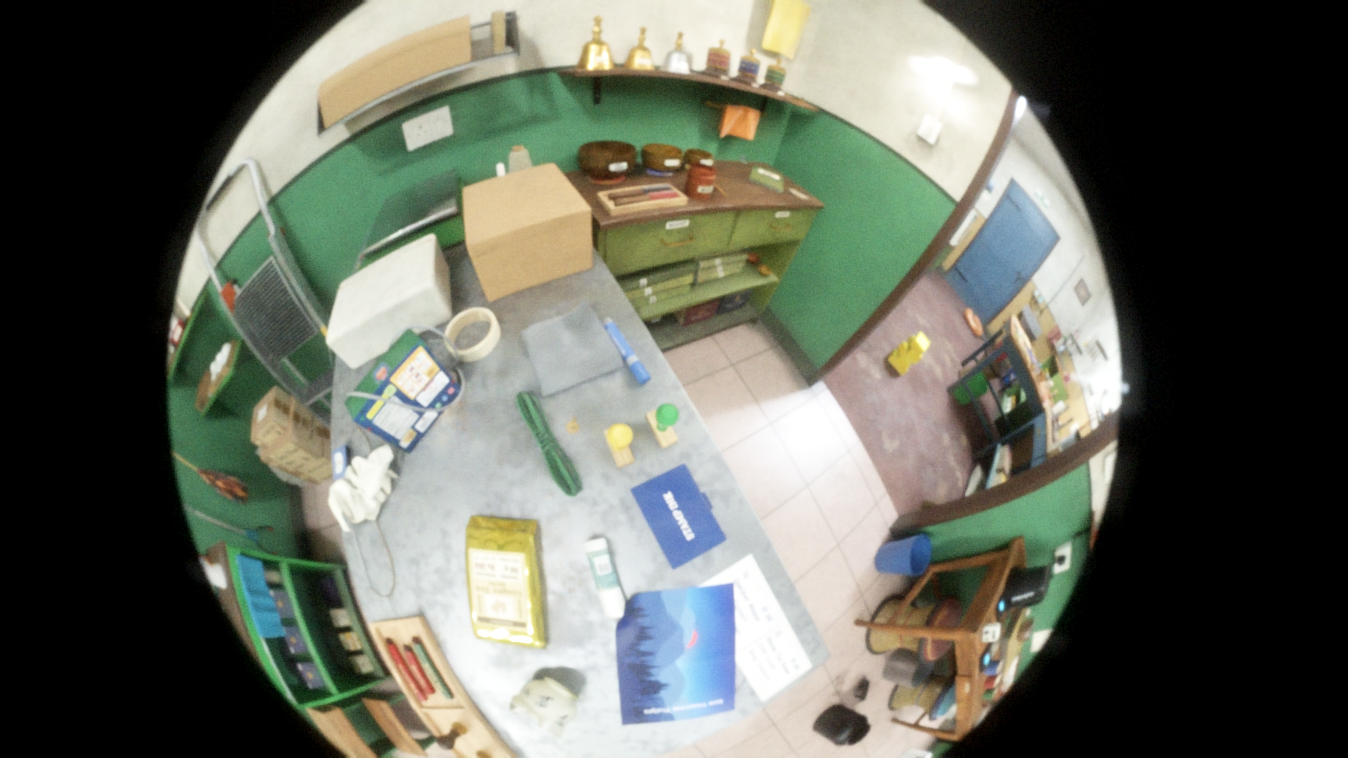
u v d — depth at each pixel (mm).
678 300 1149
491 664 230
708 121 776
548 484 356
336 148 284
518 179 471
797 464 1246
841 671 745
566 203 426
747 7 328
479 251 386
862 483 1217
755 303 1512
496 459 362
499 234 381
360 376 388
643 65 453
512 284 475
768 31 394
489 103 468
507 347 441
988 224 1519
